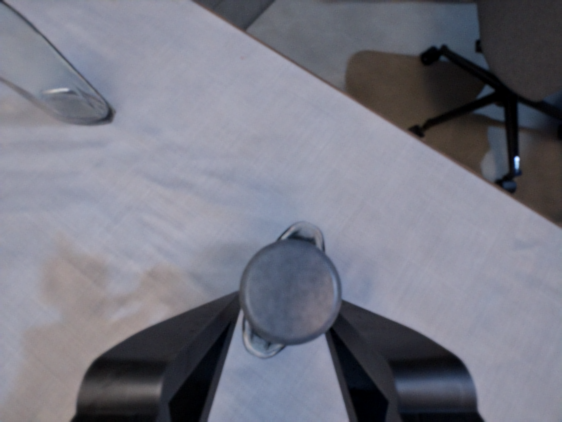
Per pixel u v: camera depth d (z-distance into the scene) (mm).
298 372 232
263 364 233
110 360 66
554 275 256
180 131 282
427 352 70
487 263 257
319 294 82
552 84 636
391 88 1180
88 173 269
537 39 593
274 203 266
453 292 250
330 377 232
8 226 256
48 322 237
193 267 251
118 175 270
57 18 311
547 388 233
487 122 1151
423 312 246
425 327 243
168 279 248
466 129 1141
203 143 279
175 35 309
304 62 1202
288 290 82
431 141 1125
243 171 273
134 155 275
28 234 254
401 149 282
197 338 82
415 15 1274
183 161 274
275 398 227
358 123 288
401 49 1228
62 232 255
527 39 611
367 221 264
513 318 246
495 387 233
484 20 728
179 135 281
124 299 243
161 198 265
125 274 248
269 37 1229
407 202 269
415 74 1199
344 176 274
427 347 73
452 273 254
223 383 229
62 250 252
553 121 1159
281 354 235
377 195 270
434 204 269
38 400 223
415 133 1068
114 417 60
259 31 1235
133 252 253
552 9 548
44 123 281
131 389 62
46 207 261
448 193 272
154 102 289
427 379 63
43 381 227
